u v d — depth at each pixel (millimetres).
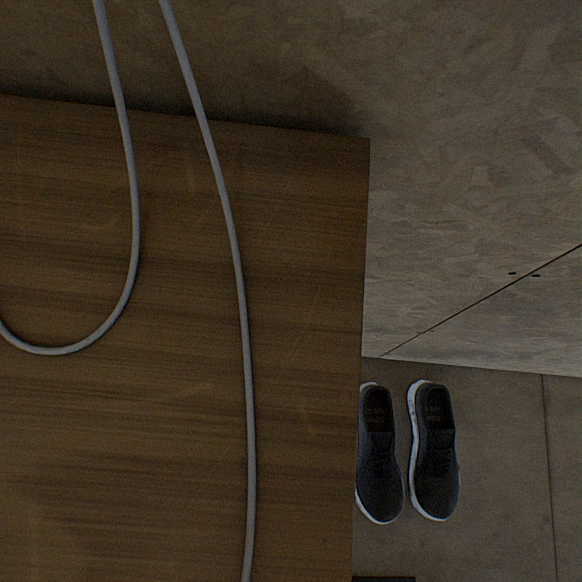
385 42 209
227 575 192
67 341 215
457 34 202
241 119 272
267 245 237
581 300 543
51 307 219
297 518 200
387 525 989
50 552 189
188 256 232
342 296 232
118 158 245
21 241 227
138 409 208
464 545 990
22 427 202
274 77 236
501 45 206
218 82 243
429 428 968
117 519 195
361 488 968
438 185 324
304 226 242
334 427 213
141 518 195
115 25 213
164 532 195
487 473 1038
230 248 235
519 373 1112
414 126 264
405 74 227
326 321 227
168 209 239
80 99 267
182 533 195
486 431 1065
